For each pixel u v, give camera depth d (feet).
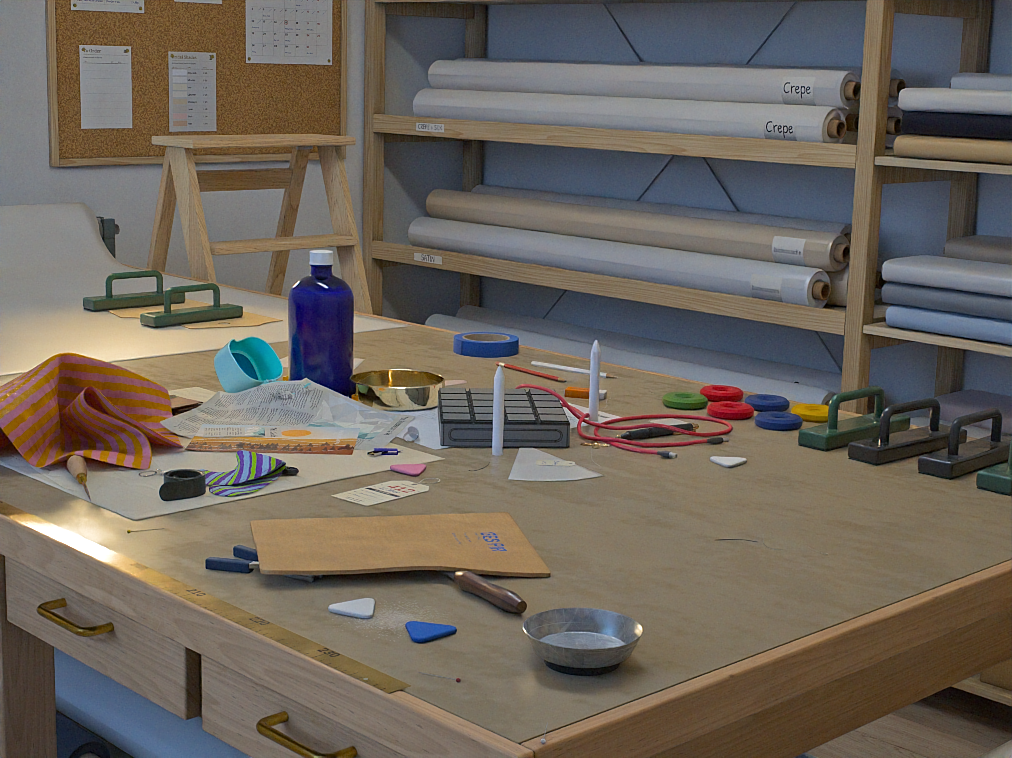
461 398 7.210
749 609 4.853
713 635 4.622
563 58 15.590
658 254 13.185
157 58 13.905
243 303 10.577
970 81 11.656
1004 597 5.322
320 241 12.679
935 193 12.813
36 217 12.179
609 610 4.811
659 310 15.061
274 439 6.818
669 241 13.243
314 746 4.714
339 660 4.350
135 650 5.417
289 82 14.895
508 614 4.753
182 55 14.065
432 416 7.365
